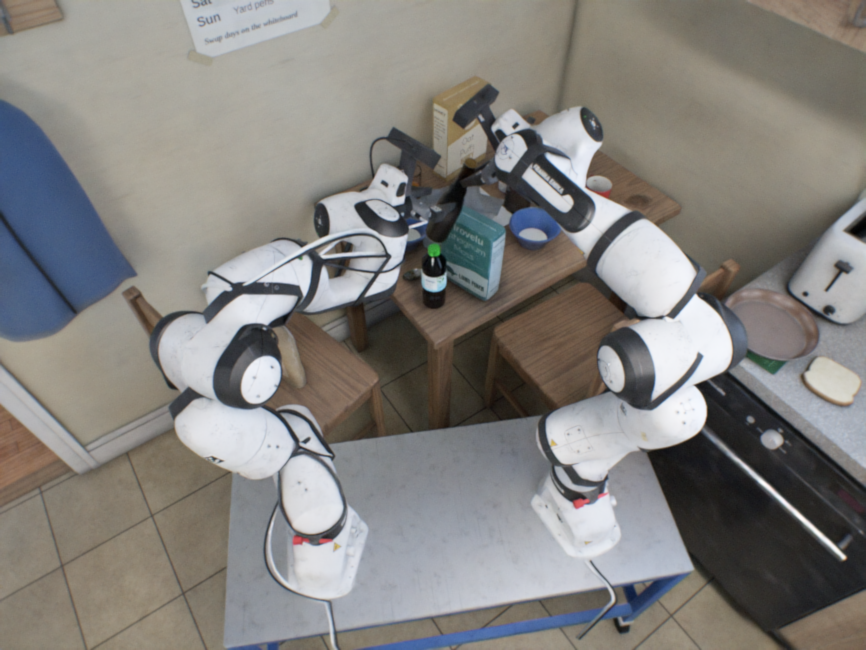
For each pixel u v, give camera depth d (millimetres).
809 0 1089
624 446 976
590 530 1277
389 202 1141
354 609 1244
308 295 897
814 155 1534
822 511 1272
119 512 1991
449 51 1792
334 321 2338
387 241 1045
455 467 1444
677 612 1783
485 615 1784
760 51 1528
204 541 1929
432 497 1397
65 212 1325
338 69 1616
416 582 1277
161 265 1708
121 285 1674
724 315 818
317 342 1871
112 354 1819
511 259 1686
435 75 1823
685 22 1667
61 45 1205
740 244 1856
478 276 1521
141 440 2136
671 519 1358
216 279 815
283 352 1621
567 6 1944
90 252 1425
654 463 1737
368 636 1750
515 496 1397
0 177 1193
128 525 1963
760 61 1540
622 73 1937
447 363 1685
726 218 1856
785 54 1479
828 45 1386
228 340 789
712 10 1585
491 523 1357
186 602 1811
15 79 1197
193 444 836
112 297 1683
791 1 1116
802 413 1173
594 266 886
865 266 1190
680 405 843
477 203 1816
